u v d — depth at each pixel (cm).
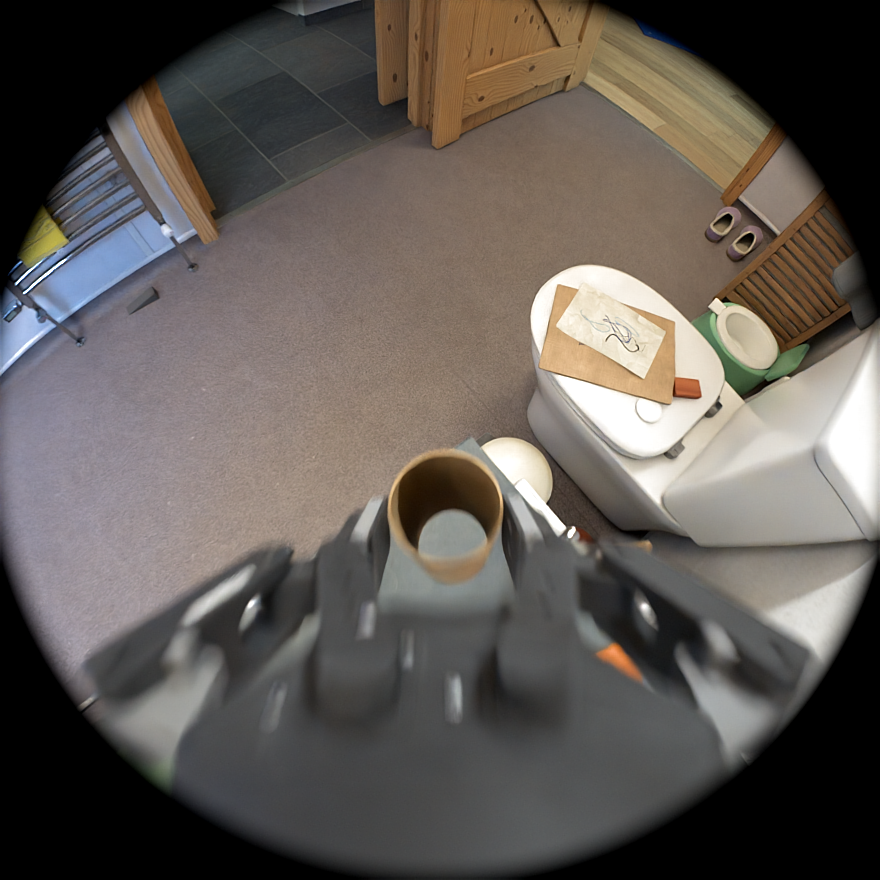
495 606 8.5
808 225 101.3
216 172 147.9
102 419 114.4
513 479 88.2
